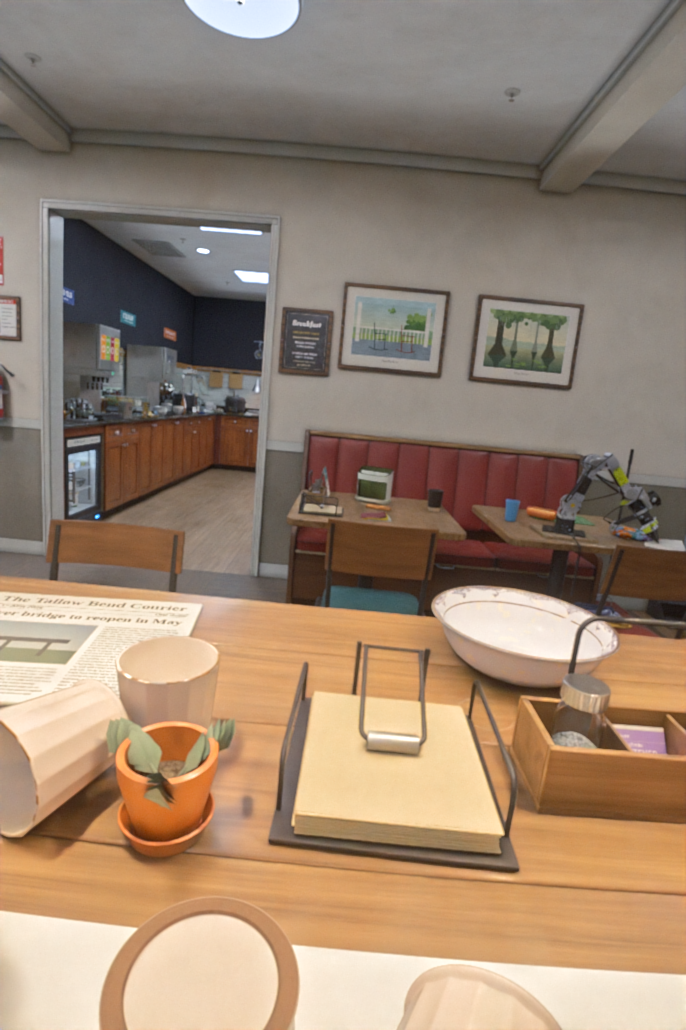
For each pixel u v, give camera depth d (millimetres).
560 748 424
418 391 3448
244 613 785
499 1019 208
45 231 3301
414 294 3322
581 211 3212
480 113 2647
